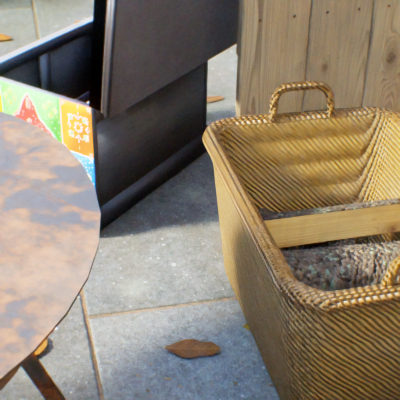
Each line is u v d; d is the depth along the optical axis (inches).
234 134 48.59
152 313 48.13
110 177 54.17
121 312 48.30
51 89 62.01
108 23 45.15
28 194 30.28
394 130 49.58
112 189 54.84
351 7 56.62
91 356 44.87
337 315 35.38
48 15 93.27
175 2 49.15
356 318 35.83
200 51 54.69
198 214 57.37
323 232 46.30
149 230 55.56
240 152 49.25
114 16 44.37
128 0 44.64
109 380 43.26
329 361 37.44
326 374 38.07
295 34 55.91
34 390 42.42
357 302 34.49
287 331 37.50
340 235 46.77
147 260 52.63
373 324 36.42
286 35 55.65
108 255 53.01
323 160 50.87
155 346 45.67
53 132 52.83
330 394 39.16
